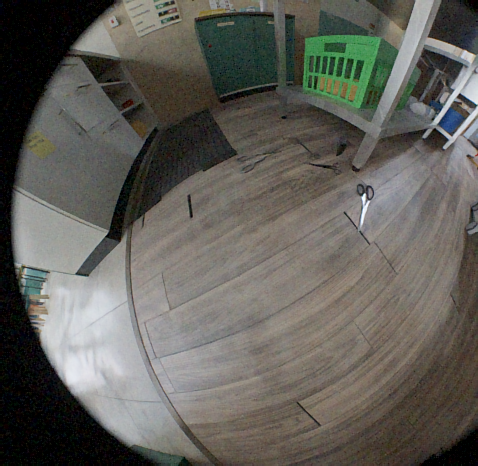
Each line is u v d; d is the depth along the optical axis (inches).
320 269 11.50
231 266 11.58
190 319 8.82
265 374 6.87
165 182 17.17
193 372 6.01
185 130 27.93
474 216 13.90
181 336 7.78
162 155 22.19
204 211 14.43
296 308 9.93
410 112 18.09
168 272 10.81
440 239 12.18
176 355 6.59
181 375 5.48
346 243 12.57
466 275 9.09
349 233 13.05
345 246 12.44
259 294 10.49
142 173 19.99
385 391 4.80
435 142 29.14
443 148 25.77
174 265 11.25
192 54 19.23
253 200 14.98
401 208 14.48
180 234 13.00
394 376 5.54
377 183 16.38
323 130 23.02
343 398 5.20
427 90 27.96
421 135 29.47
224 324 9.00
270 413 4.51
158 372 4.83
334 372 6.83
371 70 7.63
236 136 22.49
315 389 6.02
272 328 9.08
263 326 9.15
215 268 11.42
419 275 10.41
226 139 21.84
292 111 28.52
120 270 9.89
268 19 15.19
